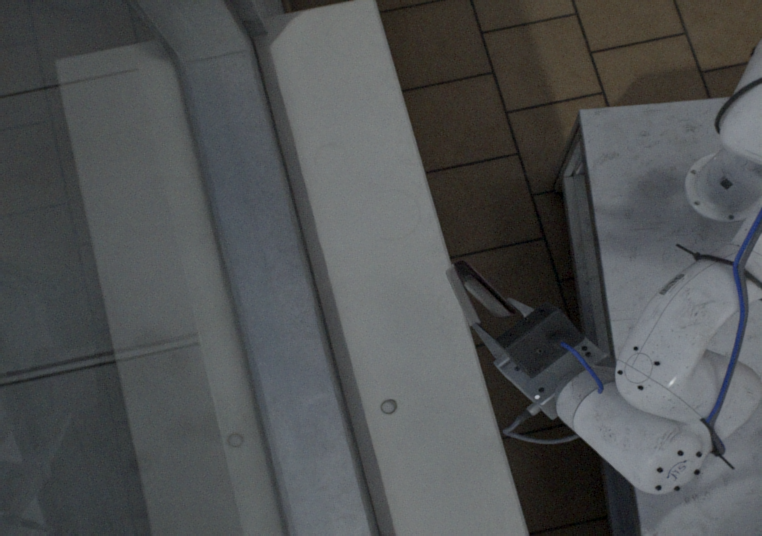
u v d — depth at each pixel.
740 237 0.771
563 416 0.867
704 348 0.720
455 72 1.869
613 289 1.361
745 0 1.895
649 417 0.798
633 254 1.371
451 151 1.835
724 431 0.791
